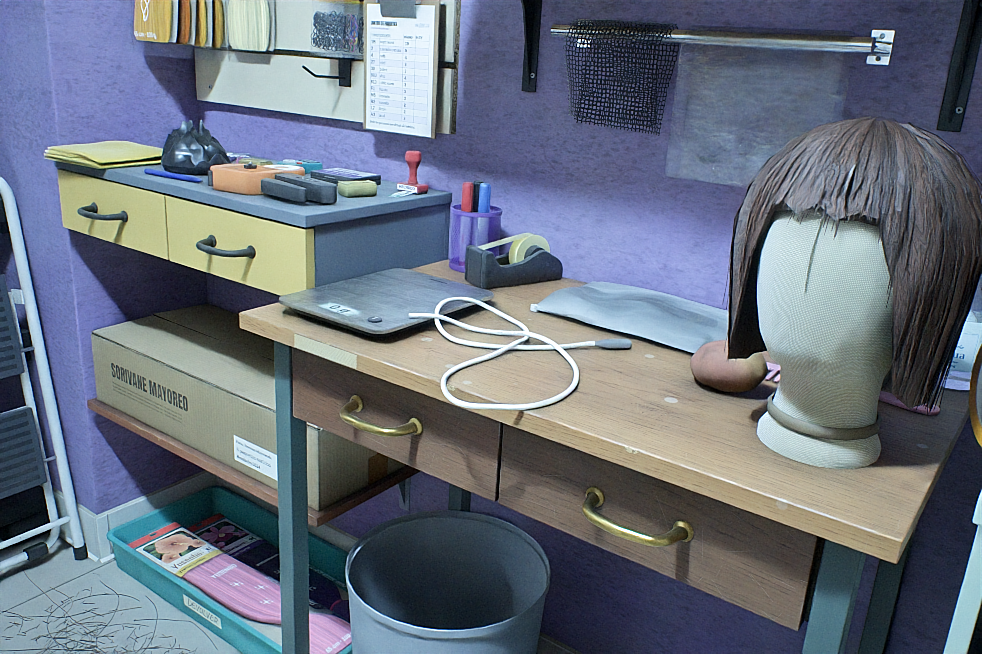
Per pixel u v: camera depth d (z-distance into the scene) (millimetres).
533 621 1175
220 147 1502
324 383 1060
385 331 991
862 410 760
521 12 1299
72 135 1616
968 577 678
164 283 1855
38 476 1784
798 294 697
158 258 1828
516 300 1206
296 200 1252
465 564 1393
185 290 1903
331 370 1046
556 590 1520
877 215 656
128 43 1664
